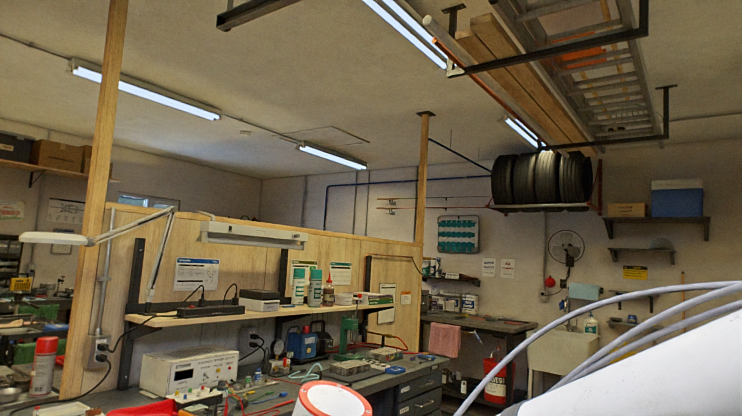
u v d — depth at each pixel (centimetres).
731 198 404.9
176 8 245.4
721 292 34.5
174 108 393.2
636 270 439.5
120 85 343.1
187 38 279.1
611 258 453.4
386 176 628.1
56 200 533.1
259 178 778.6
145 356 177.7
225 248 218.8
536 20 197.3
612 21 192.8
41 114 469.7
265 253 239.1
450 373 471.4
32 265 509.7
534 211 464.9
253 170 706.8
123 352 176.2
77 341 166.5
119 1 180.3
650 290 41.5
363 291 305.8
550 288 483.5
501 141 460.5
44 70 348.2
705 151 419.8
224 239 200.8
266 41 275.9
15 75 363.3
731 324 31.3
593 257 462.9
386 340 331.8
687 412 31.2
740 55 261.0
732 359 30.0
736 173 405.0
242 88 357.0
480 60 211.2
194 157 635.9
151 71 335.1
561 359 415.4
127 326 176.9
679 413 31.5
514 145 472.5
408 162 582.4
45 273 523.7
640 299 435.1
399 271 347.8
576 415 36.4
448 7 227.8
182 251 200.5
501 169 461.9
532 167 444.6
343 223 663.8
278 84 343.7
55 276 531.6
